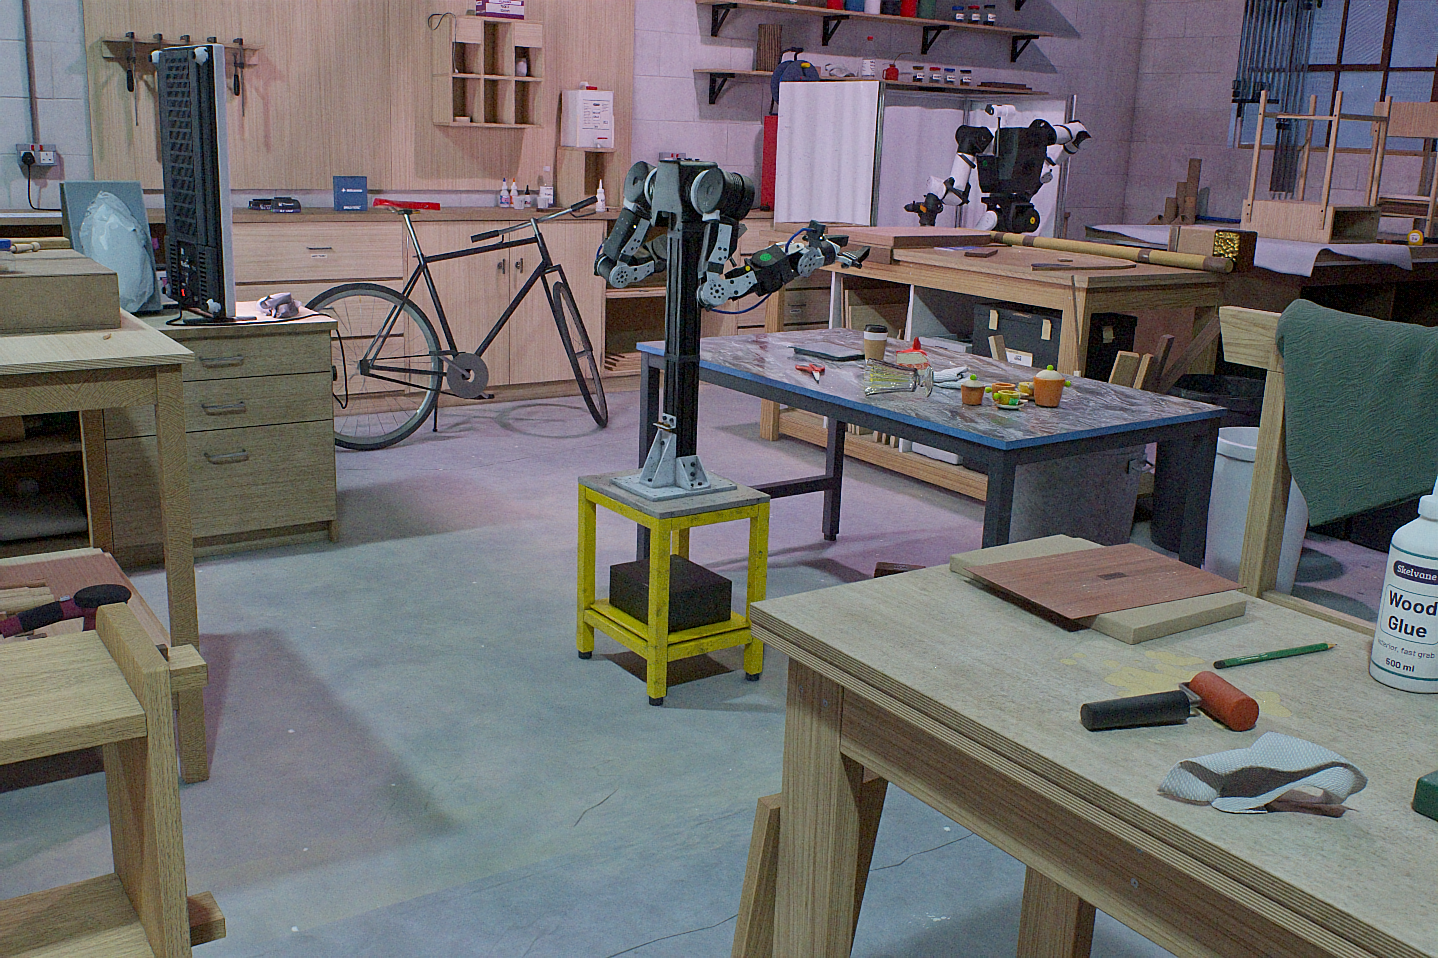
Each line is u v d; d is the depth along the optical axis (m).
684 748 2.942
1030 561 1.496
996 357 4.096
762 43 7.202
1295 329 2.734
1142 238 6.699
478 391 5.646
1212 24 8.574
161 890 1.061
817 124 6.600
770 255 2.973
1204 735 1.113
